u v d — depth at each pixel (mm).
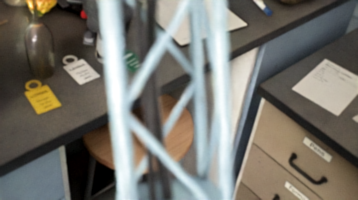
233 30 1165
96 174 1897
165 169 380
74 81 962
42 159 886
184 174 342
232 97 1423
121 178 333
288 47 1365
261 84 1274
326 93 1274
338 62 1394
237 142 1526
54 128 857
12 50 1019
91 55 1034
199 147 419
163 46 315
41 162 889
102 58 928
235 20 1200
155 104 366
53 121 871
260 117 1355
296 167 1268
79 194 1814
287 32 1303
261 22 1215
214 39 322
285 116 1273
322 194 1282
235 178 1699
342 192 1219
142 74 316
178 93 1645
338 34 1592
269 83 1281
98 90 949
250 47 1153
